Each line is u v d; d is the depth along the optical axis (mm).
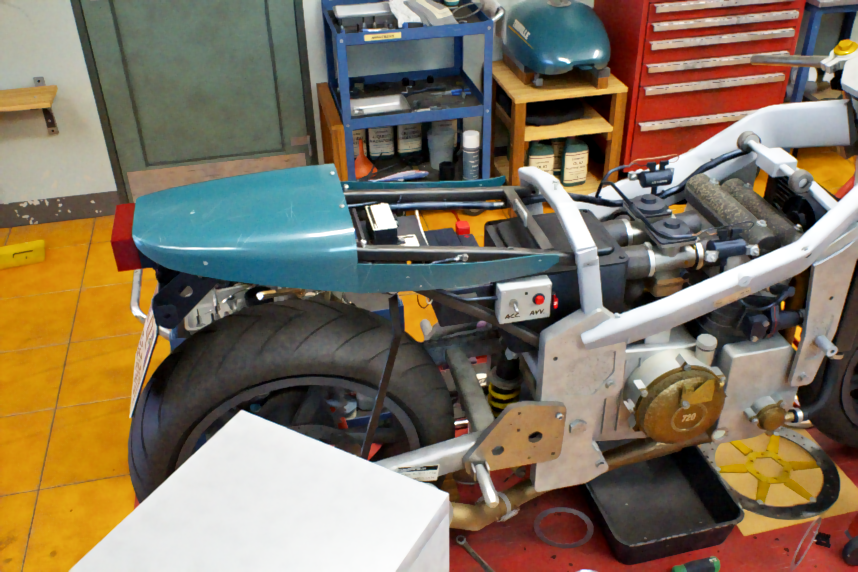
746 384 1633
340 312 1525
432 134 3618
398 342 1391
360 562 762
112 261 3277
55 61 3210
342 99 3054
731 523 1787
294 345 1442
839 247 1463
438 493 829
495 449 1551
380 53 3475
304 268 1280
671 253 1521
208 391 1432
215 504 822
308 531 793
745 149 1611
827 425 1916
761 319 1542
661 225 1513
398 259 1348
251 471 858
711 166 1687
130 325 2923
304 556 769
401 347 1539
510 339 1517
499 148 3836
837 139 1591
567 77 3395
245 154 3587
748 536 1874
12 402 2599
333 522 801
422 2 3131
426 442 1617
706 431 1727
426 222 3485
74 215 3557
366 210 1445
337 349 1463
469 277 1351
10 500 2268
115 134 3414
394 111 3155
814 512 1918
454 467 1553
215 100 3442
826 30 3885
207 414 1474
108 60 3254
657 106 3359
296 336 1450
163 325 1390
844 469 2036
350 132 3129
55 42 3174
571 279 1461
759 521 1905
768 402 1648
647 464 2056
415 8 3087
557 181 1459
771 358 1609
